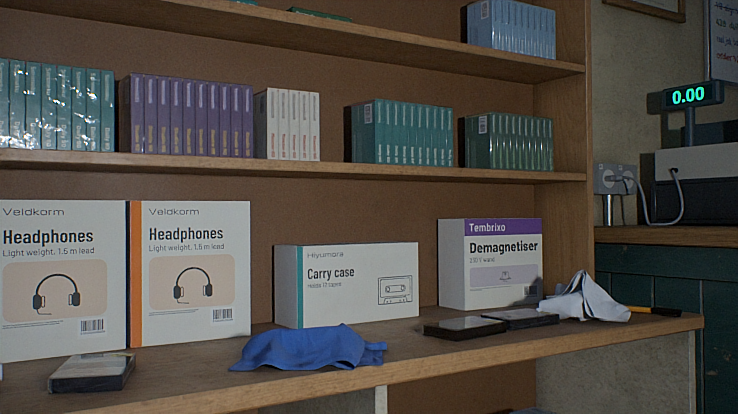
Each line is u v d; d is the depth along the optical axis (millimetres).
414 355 821
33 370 756
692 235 1242
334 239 1161
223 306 948
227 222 953
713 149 1408
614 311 1045
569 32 1356
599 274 1447
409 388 1246
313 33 1023
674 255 1289
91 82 841
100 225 862
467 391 1325
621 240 1373
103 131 848
